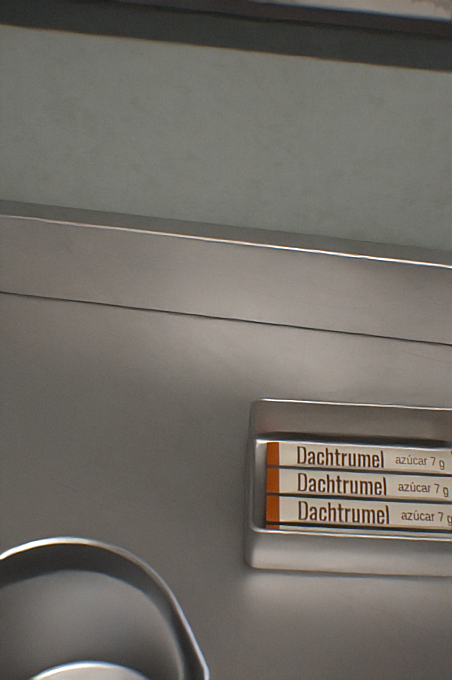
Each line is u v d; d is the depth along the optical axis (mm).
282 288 511
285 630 411
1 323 524
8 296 538
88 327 525
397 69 422
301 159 464
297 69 427
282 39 417
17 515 443
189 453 472
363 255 488
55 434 475
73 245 505
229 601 419
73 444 472
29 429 476
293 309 522
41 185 496
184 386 500
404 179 466
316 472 457
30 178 493
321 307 519
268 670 399
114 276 519
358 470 467
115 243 500
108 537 437
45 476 458
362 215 486
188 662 289
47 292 535
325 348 524
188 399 495
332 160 463
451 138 445
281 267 499
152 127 460
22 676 382
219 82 437
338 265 494
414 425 464
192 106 449
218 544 438
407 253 491
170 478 461
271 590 424
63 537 307
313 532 405
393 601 423
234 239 491
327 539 407
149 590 307
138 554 432
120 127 463
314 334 530
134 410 488
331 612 418
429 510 445
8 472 459
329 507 443
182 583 424
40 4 418
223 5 409
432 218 483
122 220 497
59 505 448
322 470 466
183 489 457
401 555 416
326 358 519
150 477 461
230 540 440
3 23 427
